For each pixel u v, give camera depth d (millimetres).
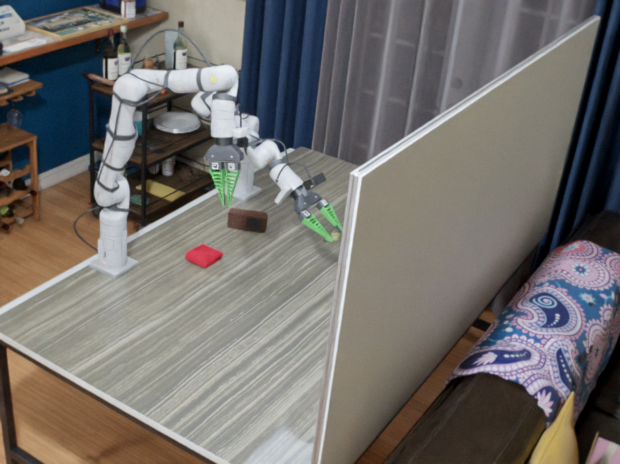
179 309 2850
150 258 3111
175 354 2639
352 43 4145
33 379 3581
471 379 2468
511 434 2253
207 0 4749
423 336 2471
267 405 2474
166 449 3306
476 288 2833
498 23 3812
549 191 3358
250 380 2565
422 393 3756
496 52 3863
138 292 2913
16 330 2660
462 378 2526
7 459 2952
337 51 4201
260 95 4557
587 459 2811
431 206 2133
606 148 3687
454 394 2415
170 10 4922
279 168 2924
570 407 2433
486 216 2632
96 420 3406
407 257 2104
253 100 4696
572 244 3205
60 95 4952
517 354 2523
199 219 3400
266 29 4380
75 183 5183
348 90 4254
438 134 2001
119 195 2867
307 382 2583
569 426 2395
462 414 2291
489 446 2193
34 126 4860
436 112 4158
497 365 2466
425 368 2614
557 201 3903
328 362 1932
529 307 2779
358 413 2190
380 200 1823
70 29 4423
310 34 4254
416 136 1906
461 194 2322
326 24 4178
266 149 2940
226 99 2502
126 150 2737
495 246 2868
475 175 2379
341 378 1988
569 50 2877
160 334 2720
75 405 3469
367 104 4341
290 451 2317
